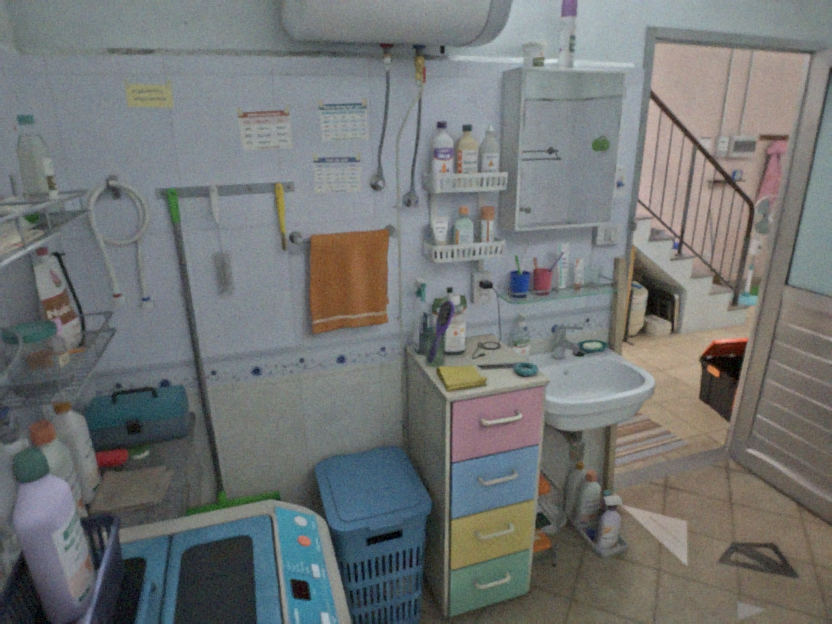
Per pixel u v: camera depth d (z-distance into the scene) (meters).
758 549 2.207
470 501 1.744
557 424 1.856
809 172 2.252
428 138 1.753
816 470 2.373
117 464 1.388
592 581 2.077
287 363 1.846
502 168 1.846
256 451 1.914
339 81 1.609
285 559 0.915
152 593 0.835
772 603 1.945
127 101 1.448
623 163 2.024
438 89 1.712
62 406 1.210
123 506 1.258
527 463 1.772
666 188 5.117
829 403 2.285
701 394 3.436
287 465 1.973
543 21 1.763
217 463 1.819
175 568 0.885
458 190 1.714
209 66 1.486
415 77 1.587
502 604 1.984
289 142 1.619
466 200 1.866
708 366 3.278
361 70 1.619
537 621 1.909
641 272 4.471
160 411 1.513
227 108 1.535
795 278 2.380
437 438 1.719
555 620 1.911
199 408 1.795
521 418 1.701
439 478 1.749
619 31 1.860
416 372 1.865
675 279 4.379
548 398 1.812
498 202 1.908
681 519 2.400
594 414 1.833
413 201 1.726
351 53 1.601
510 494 1.792
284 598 0.831
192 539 0.951
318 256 1.672
